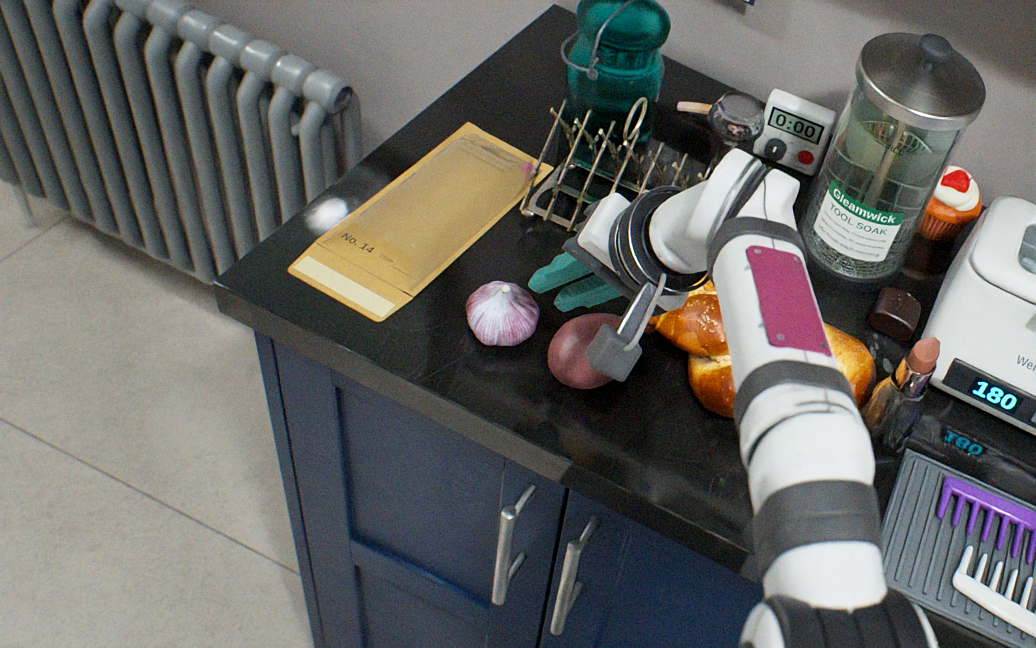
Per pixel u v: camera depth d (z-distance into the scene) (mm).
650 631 972
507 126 1010
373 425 910
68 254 1756
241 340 1737
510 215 931
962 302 889
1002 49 1028
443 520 980
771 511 399
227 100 1300
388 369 788
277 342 863
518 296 822
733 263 514
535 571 963
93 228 1805
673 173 1030
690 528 776
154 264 1790
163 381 1648
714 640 938
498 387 804
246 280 807
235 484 1568
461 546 1002
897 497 835
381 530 1045
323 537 1091
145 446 1569
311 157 1295
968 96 859
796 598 375
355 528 1063
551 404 807
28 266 1720
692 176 1035
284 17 1364
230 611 1444
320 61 1393
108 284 1739
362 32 1330
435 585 1067
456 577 1052
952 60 887
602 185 990
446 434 860
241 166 1388
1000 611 776
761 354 456
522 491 875
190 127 1342
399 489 971
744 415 442
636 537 856
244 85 1269
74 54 1336
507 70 1067
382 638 1241
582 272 701
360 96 1409
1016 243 896
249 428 1635
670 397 843
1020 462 900
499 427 782
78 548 1445
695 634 943
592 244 640
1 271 1700
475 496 926
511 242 909
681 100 1114
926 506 837
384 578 1103
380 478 971
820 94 1139
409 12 1279
